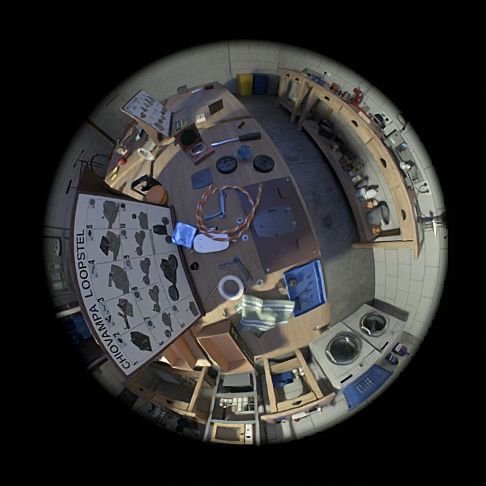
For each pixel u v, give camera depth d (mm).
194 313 311
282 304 335
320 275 347
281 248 348
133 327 131
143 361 102
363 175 933
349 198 993
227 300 351
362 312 969
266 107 1252
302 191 1175
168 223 331
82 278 66
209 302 351
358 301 1111
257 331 343
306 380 688
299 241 343
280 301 337
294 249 348
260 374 1066
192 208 363
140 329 143
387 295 826
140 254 215
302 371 758
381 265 986
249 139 364
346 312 1109
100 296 93
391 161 286
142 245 227
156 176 372
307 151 1200
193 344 343
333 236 1153
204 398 645
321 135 945
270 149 371
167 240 312
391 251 787
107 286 115
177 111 395
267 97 1277
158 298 223
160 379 808
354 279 1128
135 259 199
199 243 319
